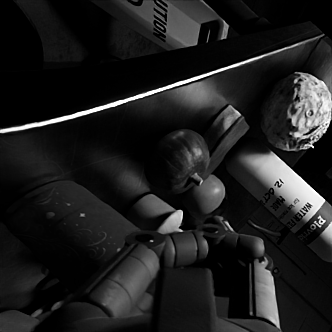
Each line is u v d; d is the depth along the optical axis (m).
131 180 0.342
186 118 0.337
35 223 0.225
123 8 0.983
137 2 0.948
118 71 0.249
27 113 0.194
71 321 0.096
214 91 0.344
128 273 0.121
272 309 0.134
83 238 0.223
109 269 0.120
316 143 2.592
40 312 0.399
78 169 0.252
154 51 1.682
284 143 0.491
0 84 0.198
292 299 3.448
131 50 1.552
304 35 0.481
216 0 0.519
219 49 0.340
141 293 0.126
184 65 0.295
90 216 0.232
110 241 0.227
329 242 0.523
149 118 0.279
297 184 0.533
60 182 0.243
